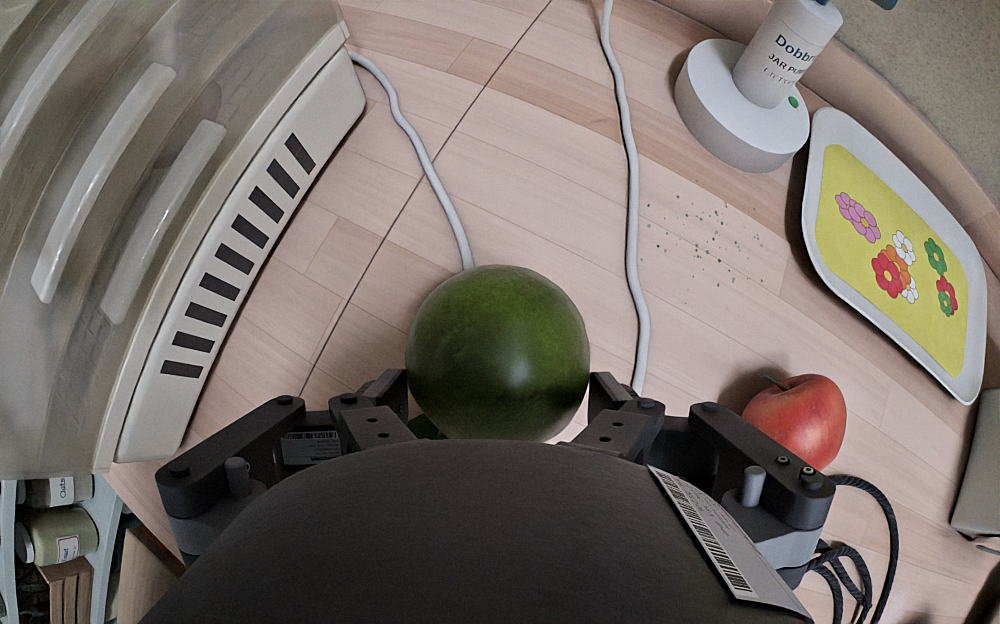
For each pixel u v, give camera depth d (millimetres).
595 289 244
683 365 234
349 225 253
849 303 221
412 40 285
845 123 259
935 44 155
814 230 249
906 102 216
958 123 189
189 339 190
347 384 233
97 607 532
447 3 295
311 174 237
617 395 130
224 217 183
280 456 109
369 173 260
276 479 95
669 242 249
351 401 117
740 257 248
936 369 224
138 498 214
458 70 277
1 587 250
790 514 62
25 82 54
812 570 197
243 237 204
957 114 183
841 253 245
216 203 172
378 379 145
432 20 290
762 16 248
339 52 201
